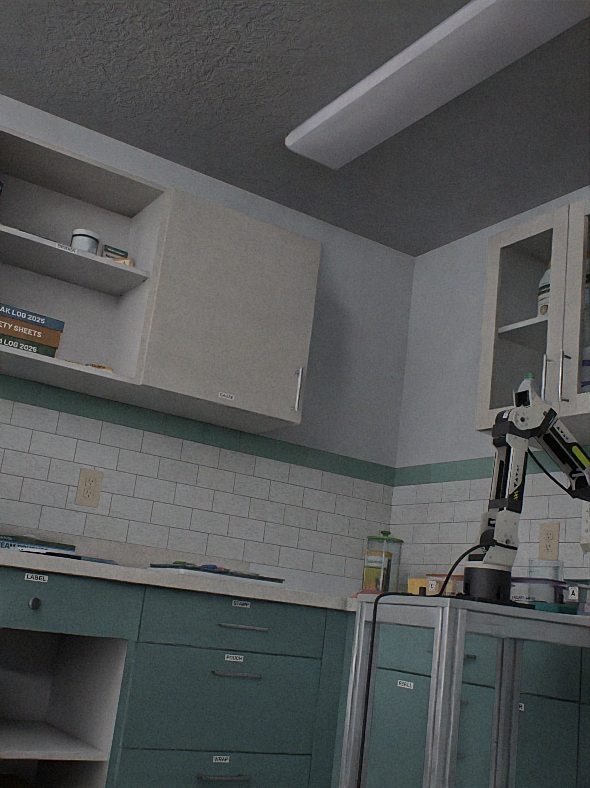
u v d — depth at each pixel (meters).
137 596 2.428
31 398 2.951
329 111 2.845
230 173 3.406
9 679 2.763
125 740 2.354
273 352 3.106
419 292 3.874
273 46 2.618
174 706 2.439
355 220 3.672
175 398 2.961
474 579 1.812
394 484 3.705
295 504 3.438
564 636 1.685
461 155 3.083
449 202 3.425
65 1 2.531
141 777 2.363
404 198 3.436
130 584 2.422
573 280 2.691
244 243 3.106
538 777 2.049
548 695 2.078
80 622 2.335
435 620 1.625
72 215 3.110
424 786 1.552
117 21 2.591
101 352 3.096
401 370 3.825
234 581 2.746
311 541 3.453
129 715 2.369
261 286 3.119
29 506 2.897
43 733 2.559
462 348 3.550
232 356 3.016
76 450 3.007
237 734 2.527
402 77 2.594
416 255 3.938
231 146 3.208
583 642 1.700
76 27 2.641
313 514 3.476
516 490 1.875
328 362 3.625
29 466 2.915
